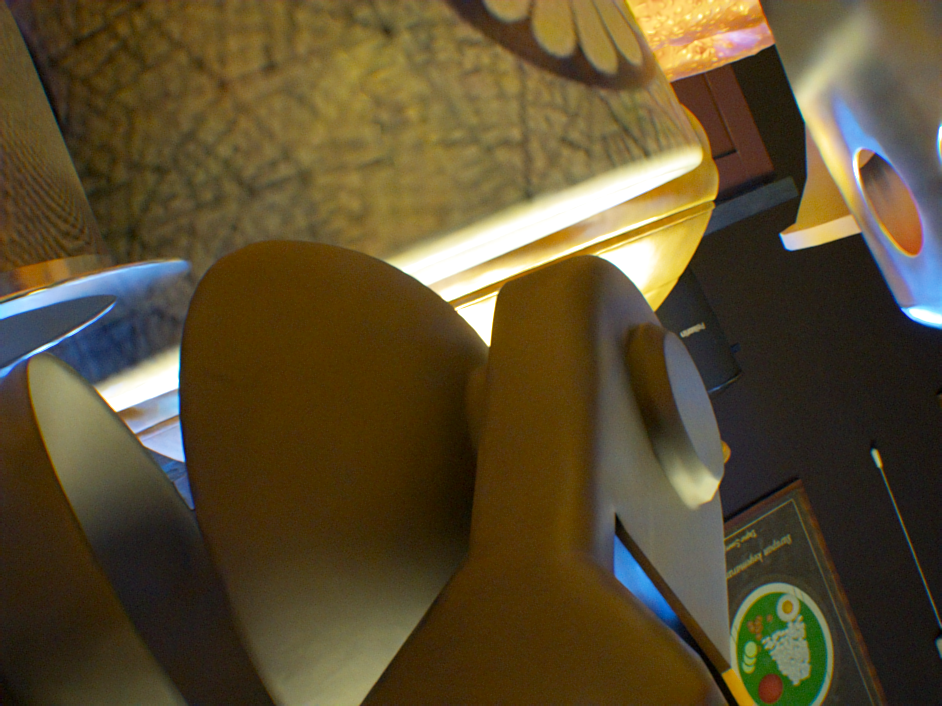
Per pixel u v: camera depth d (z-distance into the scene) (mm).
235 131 167
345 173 167
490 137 170
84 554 103
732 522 3682
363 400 105
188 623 138
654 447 107
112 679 102
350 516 102
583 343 103
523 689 81
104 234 172
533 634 84
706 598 107
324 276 112
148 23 169
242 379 104
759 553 3723
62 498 104
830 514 3873
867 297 4088
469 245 169
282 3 168
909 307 154
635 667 79
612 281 112
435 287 334
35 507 104
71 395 130
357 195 167
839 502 3897
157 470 139
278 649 101
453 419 109
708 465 110
